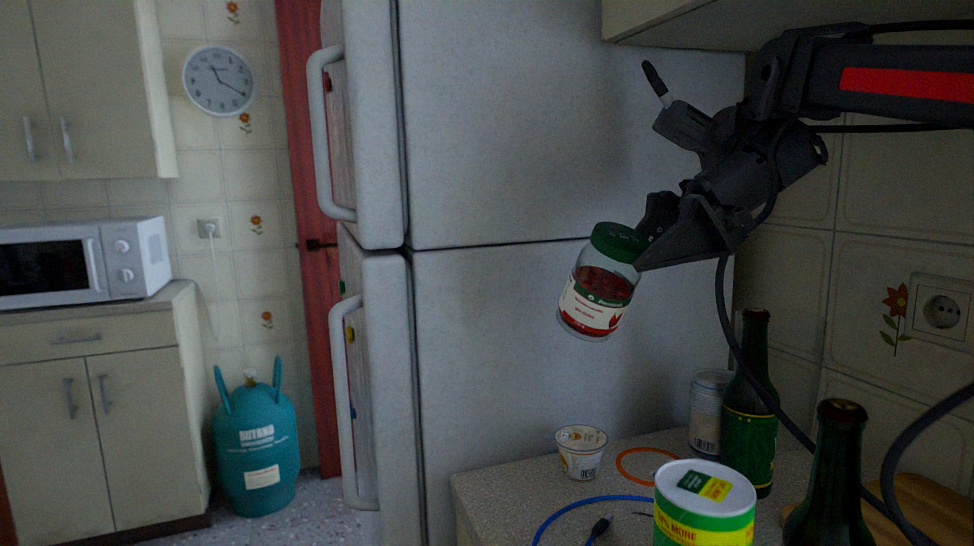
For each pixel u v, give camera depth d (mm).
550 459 748
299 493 2226
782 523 589
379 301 677
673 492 373
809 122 776
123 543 1940
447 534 766
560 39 694
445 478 750
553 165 721
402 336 695
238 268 2182
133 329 1771
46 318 1683
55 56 1631
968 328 601
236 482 2019
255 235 2181
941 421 644
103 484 1822
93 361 1750
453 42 652
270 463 2039
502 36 669
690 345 847
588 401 804
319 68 636
